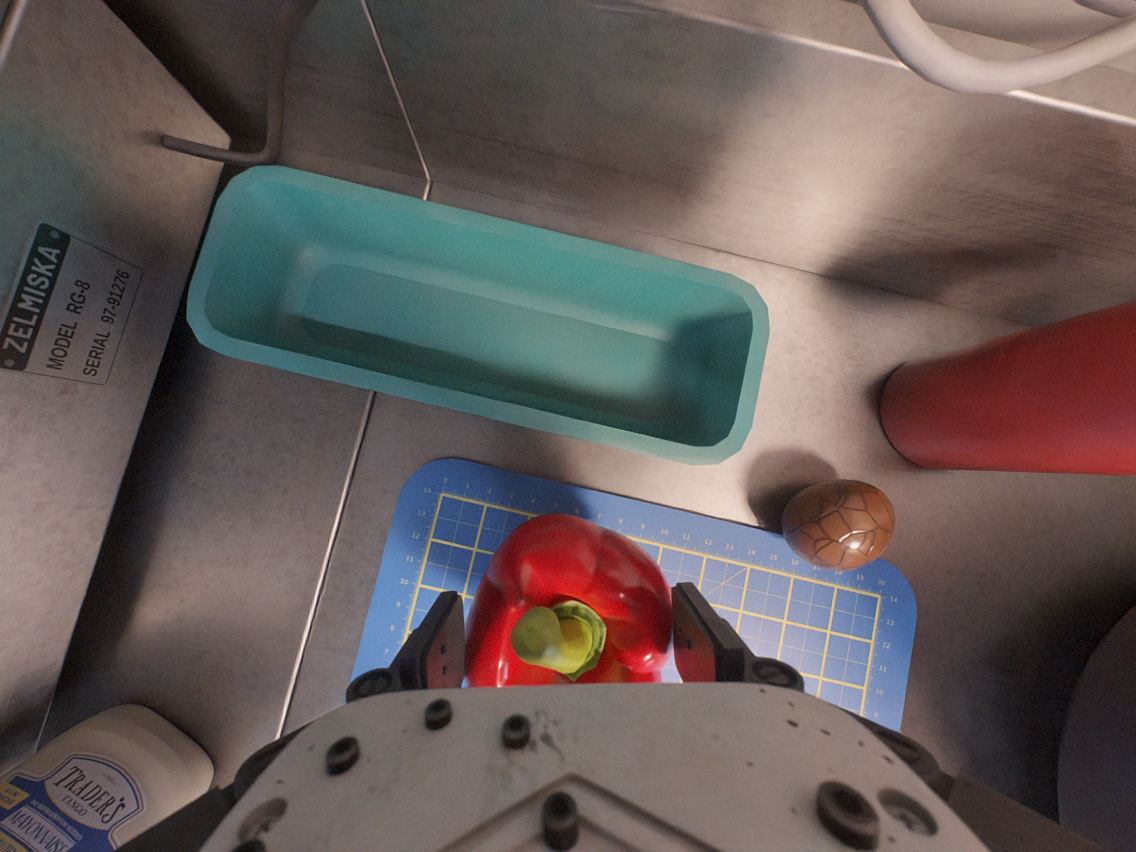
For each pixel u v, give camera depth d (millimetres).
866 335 227
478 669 129
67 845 146
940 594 217
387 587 206
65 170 147
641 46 131
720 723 59
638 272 183
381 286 221
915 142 141
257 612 207
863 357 226
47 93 138
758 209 190
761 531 214
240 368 216
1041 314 218
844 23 120
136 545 208
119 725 184
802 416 223
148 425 213
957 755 211
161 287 191
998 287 205
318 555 210
